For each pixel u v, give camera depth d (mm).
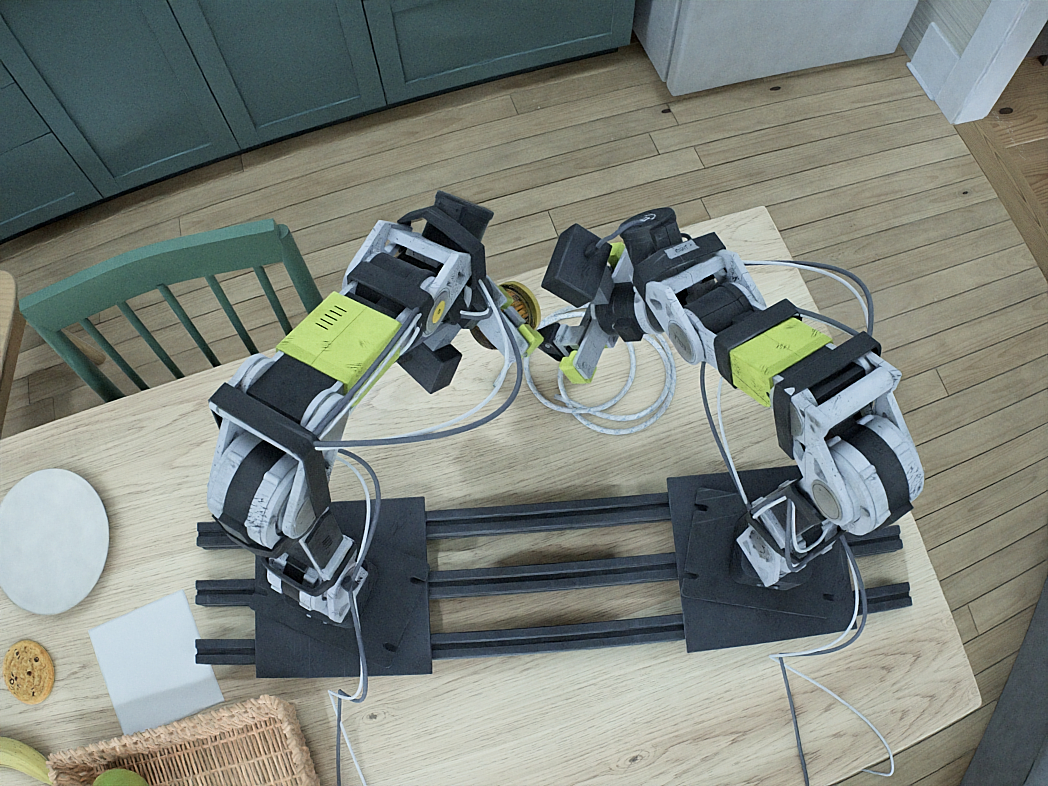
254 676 872
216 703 859
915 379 1804
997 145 2072
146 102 1689
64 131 1647
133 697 858
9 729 831
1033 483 1699
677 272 732
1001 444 1751
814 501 626
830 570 868
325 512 651
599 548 929
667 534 934
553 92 2128
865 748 830
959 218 1976
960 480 1708
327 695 866
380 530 901
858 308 1875
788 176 2021
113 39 1488
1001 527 1662
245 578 917
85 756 770
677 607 901
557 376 1011
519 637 861
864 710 848
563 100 2117
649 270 712
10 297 1401
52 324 970
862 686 859
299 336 589
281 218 1986
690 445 975
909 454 550
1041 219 1976
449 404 998
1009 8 1673
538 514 918
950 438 1747
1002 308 1876
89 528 929
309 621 853
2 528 920
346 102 1931
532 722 854
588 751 841
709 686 866
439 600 908
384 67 1864
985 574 1623
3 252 1974
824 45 2028
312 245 1954
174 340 1862
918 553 917
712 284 765
